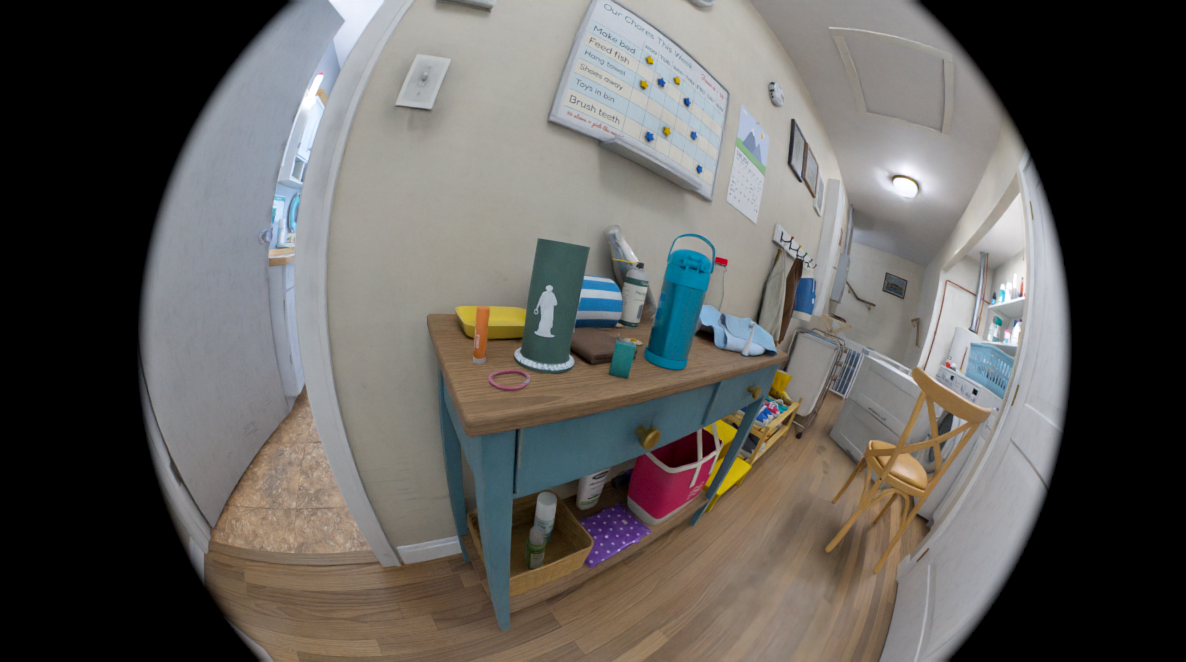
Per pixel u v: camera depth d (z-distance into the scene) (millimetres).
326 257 309
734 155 821
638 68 489
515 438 287
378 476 490
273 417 712
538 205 526
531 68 381
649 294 708
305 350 321
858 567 700
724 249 969
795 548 888
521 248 542
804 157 1176
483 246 494
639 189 655
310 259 287
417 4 167
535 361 348
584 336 458
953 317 1636
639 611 640
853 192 2125
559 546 681
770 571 786
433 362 510
